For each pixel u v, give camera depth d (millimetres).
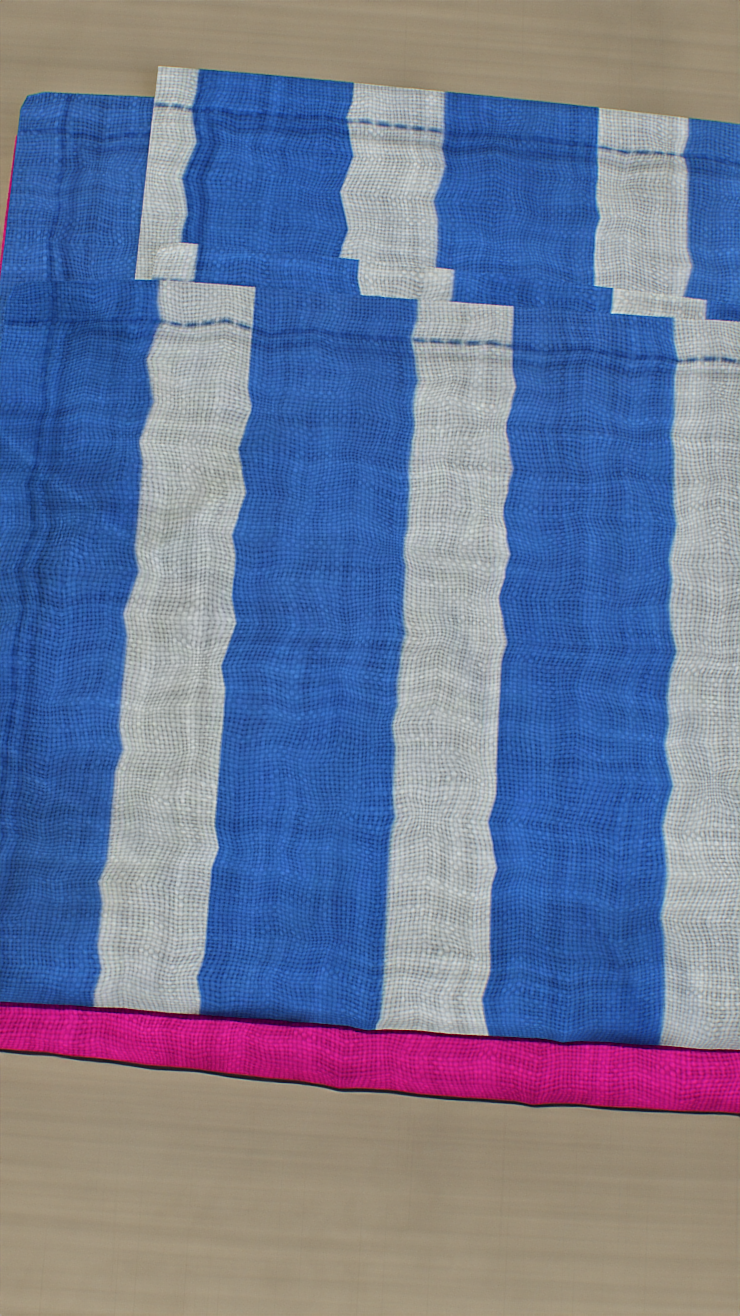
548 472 451
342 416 454
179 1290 414
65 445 453
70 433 453
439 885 426
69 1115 422
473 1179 421
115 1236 416
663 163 477
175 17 489
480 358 458
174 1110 423
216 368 456
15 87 483
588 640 442
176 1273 415
